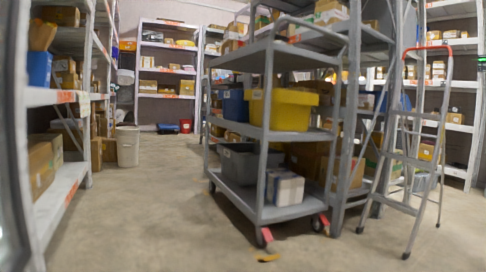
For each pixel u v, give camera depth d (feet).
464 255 3.078
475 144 6.039
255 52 3.626
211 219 4.635
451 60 3.197
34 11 5.001
